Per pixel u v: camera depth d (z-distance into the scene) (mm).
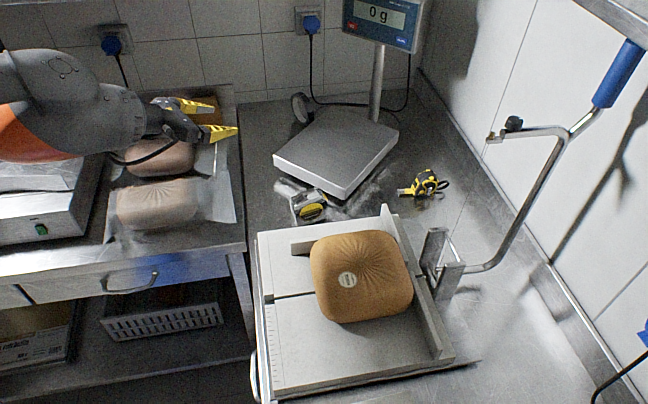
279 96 1503
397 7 1063
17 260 1014
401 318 865
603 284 793
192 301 1691
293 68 1436
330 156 1183
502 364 852
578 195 828
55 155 604
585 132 791
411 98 1519
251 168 1251
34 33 1211
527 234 985
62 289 1088
